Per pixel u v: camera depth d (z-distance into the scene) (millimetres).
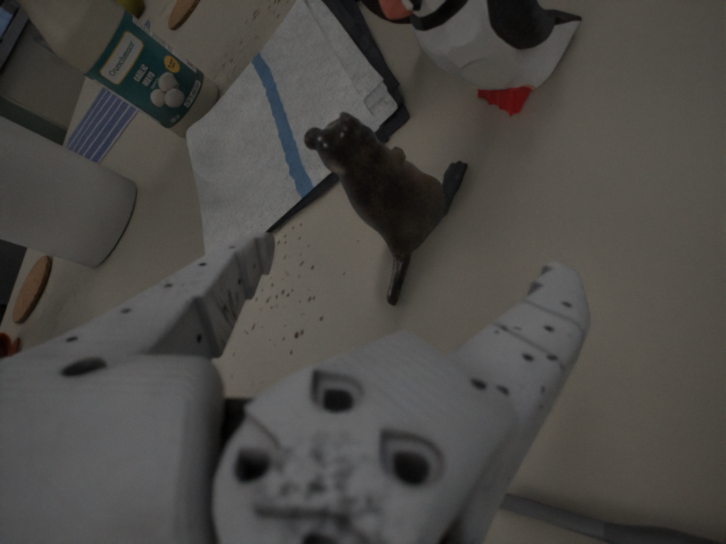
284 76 289
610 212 130
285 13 352
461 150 177
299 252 223
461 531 54
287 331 207
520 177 154
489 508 52
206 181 300
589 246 130
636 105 136
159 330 69
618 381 113
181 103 351
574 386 119
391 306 171
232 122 315
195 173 309
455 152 178
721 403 99
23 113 2788
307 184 231
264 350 213
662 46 138
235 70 380
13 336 553
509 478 58
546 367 62
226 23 446
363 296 183
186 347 76
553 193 144
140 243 378
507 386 58
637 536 94
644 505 101
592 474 110
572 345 68
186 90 349
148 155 457
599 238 129
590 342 121
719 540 91
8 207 352
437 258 165
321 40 272
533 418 56
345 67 246
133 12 789
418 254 172
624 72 143
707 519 94
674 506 98
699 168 119
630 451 106
